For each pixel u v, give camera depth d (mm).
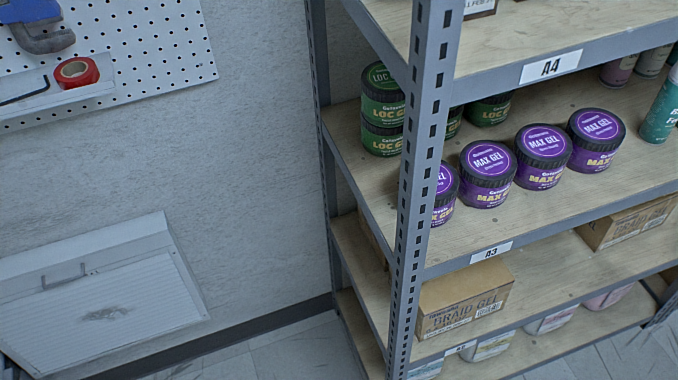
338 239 1435
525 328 1659
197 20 908
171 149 1118
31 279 1151
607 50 664
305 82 1118
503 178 923
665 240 1401
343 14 1032
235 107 1099
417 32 562
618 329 1675
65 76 822
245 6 948
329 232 1474
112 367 1641
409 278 908
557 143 970
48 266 1142
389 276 1318
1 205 1066
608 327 1677
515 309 1292
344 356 1749
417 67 588
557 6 687
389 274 1312
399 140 1040
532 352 1635
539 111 1144
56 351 1370
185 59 953
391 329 1098
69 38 812
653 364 1701
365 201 1008
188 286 1372
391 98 951
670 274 1737
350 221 1471
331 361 1740
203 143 1137
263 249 1484
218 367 1739
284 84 1102
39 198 1087
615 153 1003
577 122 1002
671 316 1800
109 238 1180
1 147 975
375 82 964
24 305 1210
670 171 1028
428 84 591
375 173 1049
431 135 656
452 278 1192
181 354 1726
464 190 970
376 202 1004
